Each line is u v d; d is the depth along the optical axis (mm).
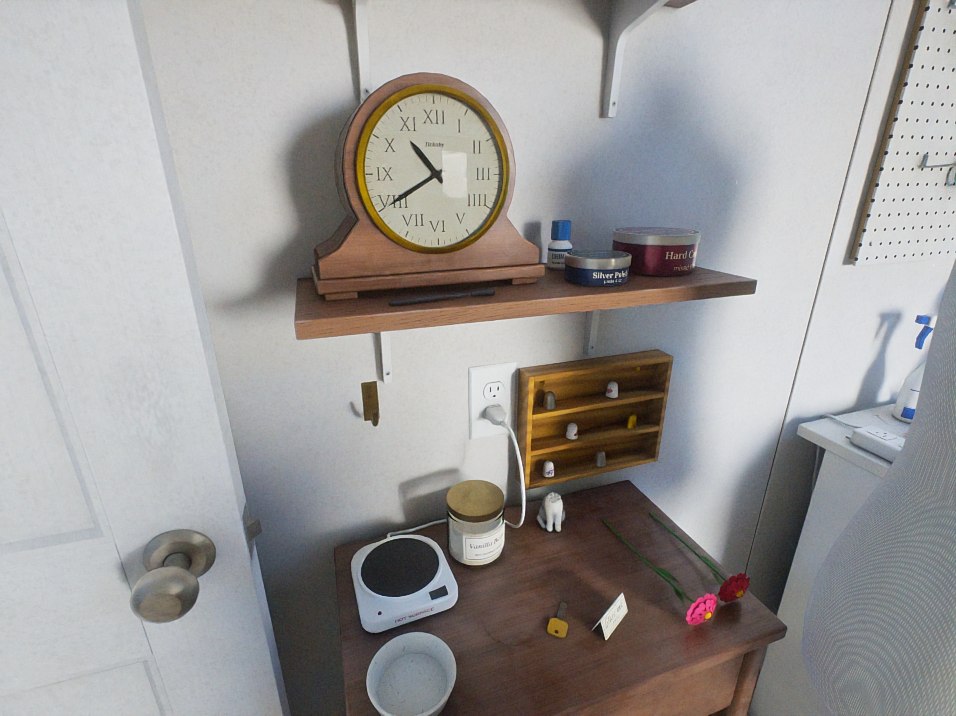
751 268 812
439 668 522
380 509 730
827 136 770
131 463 430
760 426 960
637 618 586
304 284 543
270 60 499
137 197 364
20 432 399
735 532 1055
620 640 558
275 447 642
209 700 544
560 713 483
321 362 623
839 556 527
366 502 717
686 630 571
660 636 563
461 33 548
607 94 620
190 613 499
